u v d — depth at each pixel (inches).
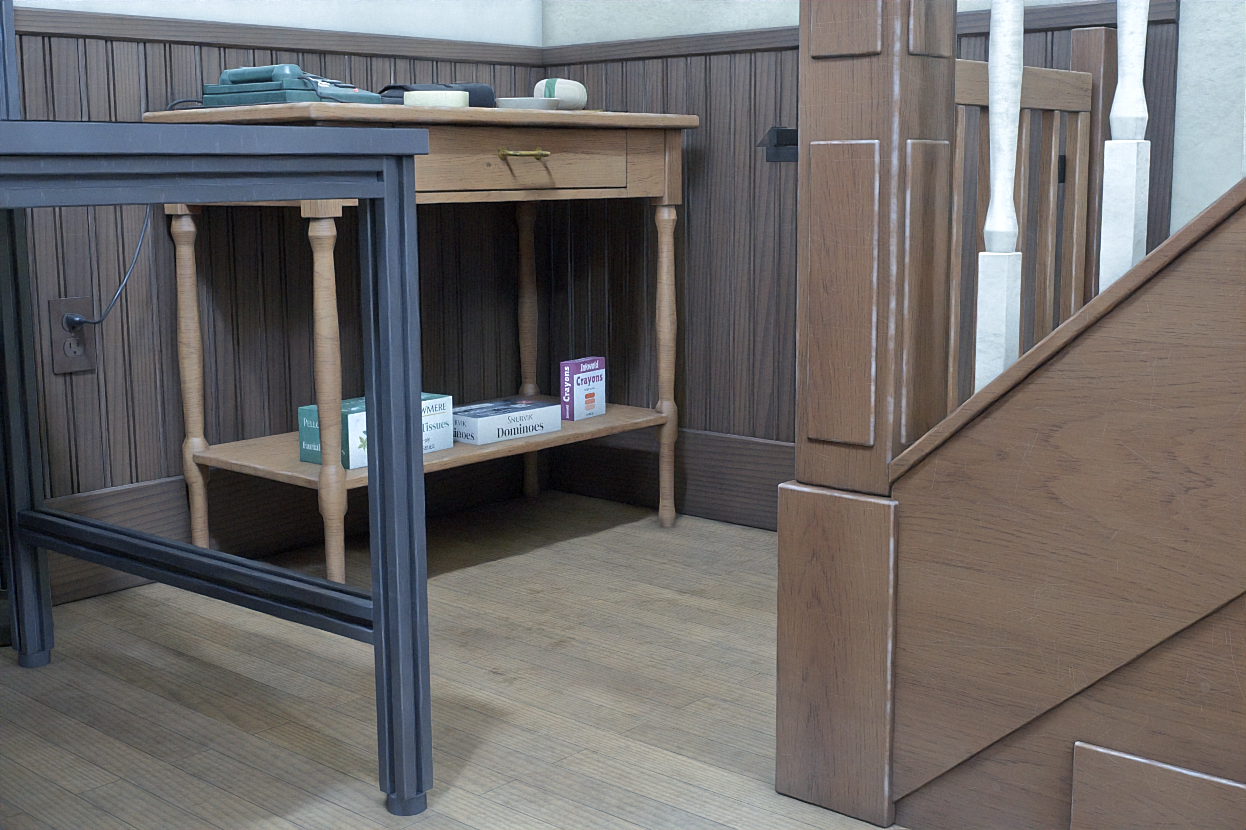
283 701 73.51
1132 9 48.89
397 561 58.32
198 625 85.99
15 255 75.82
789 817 59.88
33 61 85.79
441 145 88.22
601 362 106.32
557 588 93.10
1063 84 79.58
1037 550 53.24
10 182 44.78
